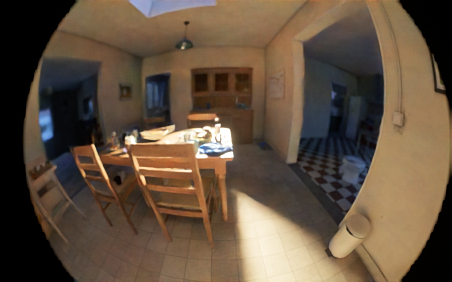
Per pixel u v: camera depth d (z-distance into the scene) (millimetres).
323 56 2736
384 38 260
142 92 3043
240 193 1565
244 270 633
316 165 2185
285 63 2029
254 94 3421
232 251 806
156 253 661
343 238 550
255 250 811
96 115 2655
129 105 2556
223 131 1501
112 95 1852
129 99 2502
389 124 456
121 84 2082
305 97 3547
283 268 614
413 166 241
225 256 757
